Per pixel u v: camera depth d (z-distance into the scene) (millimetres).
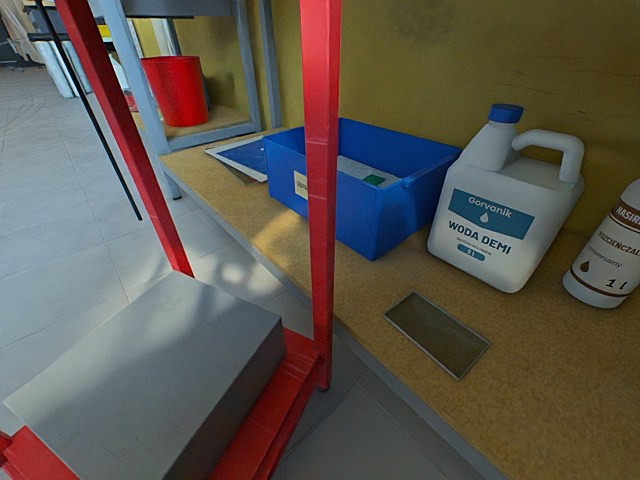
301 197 689
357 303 498
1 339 671
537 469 309
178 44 1948
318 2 204
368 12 887
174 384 336
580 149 397
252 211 753
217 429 333
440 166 569
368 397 559
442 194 529
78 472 270
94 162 1574
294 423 408
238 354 366
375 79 962
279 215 735
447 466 470
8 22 8005
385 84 942
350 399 556
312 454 485
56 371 350
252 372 377
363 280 543
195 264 881
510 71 678
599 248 453
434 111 854
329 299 403
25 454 364
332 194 306
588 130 616
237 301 438
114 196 1248
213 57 1762
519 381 386
